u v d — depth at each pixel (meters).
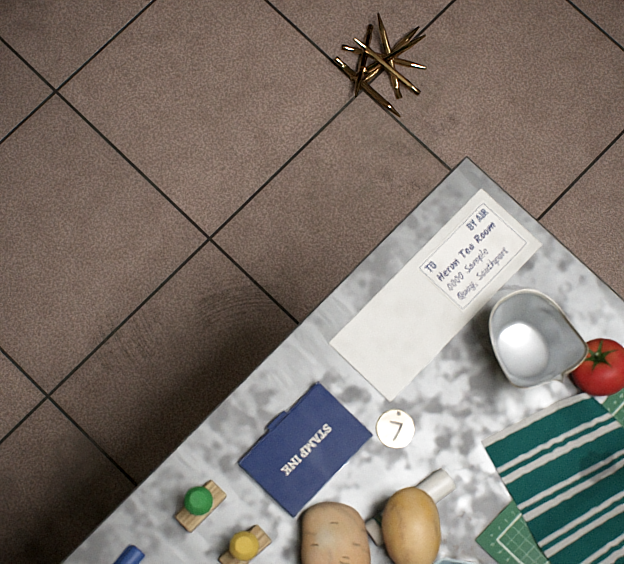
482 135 2.553
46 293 2.476
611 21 2.605
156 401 2.438
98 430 2.425
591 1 2.613
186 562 1.571
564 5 2.611
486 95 2.570
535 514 1.583
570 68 2.584
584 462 1.595
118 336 2.462
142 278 2.485
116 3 2.596
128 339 2.461
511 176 2.537
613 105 2.570
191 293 2.480
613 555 1.576
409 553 1.501
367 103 2.562
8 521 2.389
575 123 2.561
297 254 2.499
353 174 2.533
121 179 2.523
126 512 1.582
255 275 2.489
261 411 1.609
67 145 2.535
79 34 2.582
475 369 1.624
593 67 2.585
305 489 1.577
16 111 2.548
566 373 1.541
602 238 2.515
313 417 1.595
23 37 2.579
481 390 1.618
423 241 1.656
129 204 2.514
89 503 2.398
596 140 2.555
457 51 2.587
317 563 1.516
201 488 1.528
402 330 1.630
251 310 2.476
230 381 2.448
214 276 2.488
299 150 2.541
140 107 2.553
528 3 2.610
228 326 2.469
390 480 1.594
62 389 2.440
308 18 2.596
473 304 1.638
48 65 2.568
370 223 2.514
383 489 1.592
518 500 1.587
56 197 2.514
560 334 1.590
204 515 1.568
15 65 2.567
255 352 2.460
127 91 2.560
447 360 1.625
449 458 1.601
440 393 1.617
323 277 2.491
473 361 1.626
